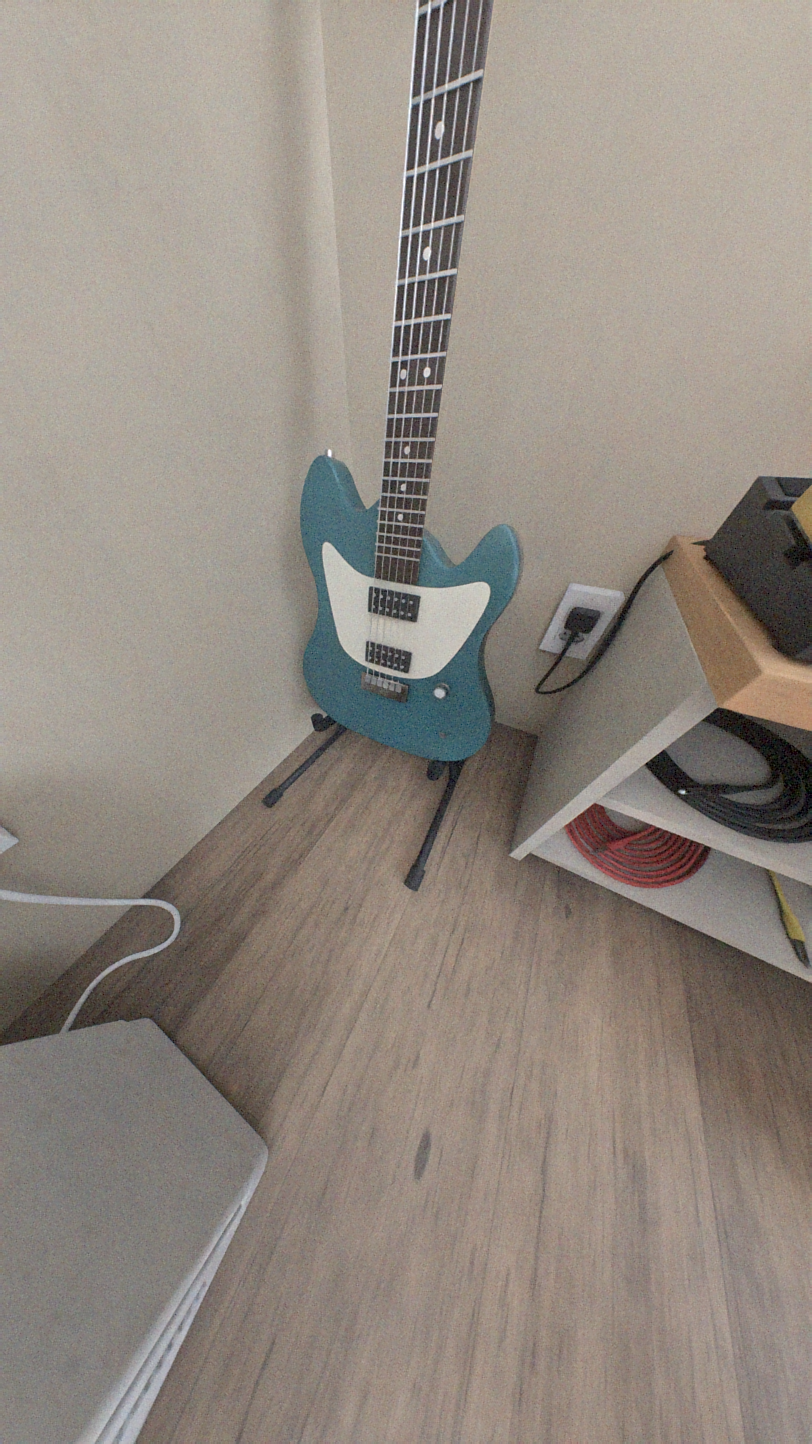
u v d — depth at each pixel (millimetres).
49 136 174
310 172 290
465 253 300
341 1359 222
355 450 467
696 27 200
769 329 256
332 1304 236
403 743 492
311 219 305
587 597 428
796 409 275
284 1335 228
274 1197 269
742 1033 348
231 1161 239
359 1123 299
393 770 616
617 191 247
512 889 456
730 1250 255
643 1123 301
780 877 416
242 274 274
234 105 231
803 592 158
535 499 406
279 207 279
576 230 266
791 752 357
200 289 253
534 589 483
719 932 368
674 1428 208
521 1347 226
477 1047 337
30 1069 208
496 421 372
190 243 238
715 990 375
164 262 230
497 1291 241
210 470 311
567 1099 312
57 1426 106
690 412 302
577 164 247
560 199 260
